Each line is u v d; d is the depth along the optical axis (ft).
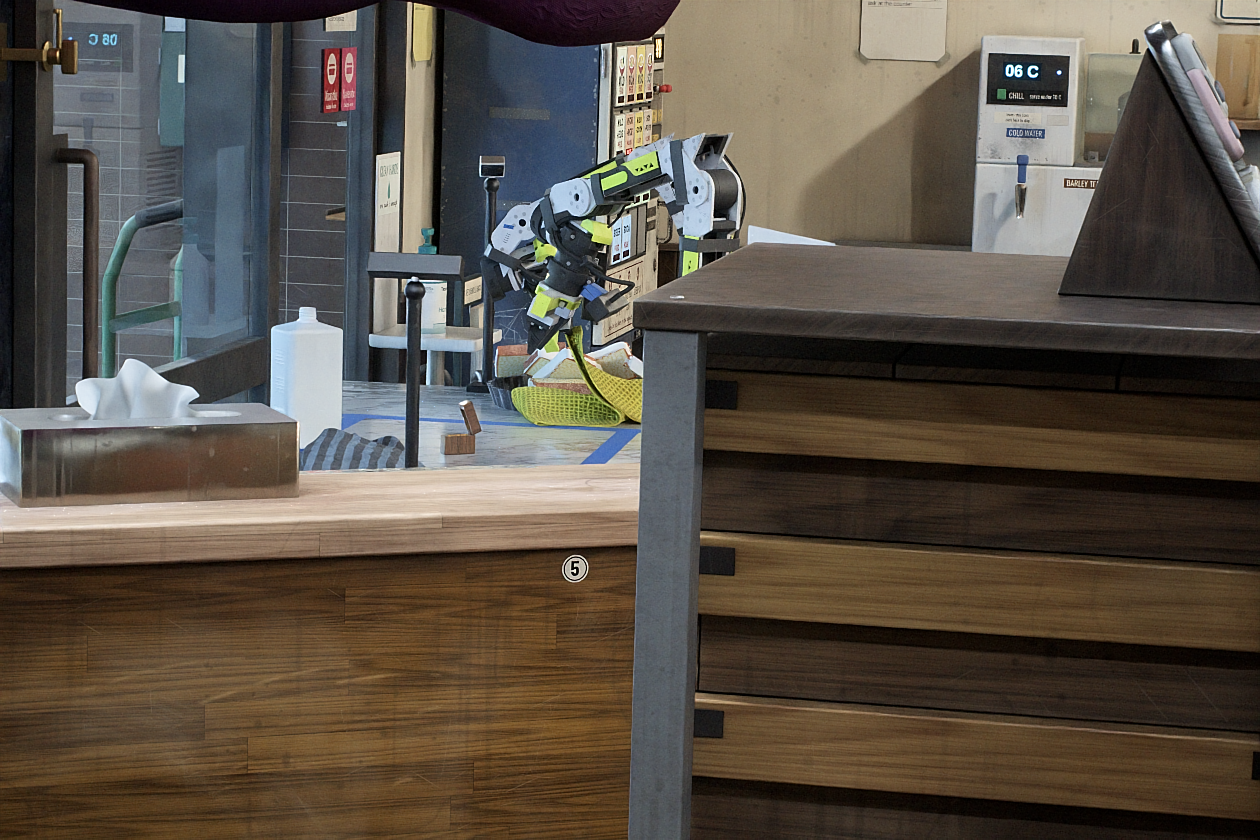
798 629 5.732
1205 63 6.238
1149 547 5.578
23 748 8.424
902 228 24.996
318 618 8.674
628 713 9.056
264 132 17.211
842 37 24.888
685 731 5.497
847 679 5.726
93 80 26.191
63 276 14.253
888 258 6.385
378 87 20.494
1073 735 5.593
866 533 5.678
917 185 24.926
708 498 5.729
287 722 8.685
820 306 5.364
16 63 13.812
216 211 17.423
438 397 17.023
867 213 25.037
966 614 5.602
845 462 5.668
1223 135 5.613
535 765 8.974
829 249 6.565
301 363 14.935
